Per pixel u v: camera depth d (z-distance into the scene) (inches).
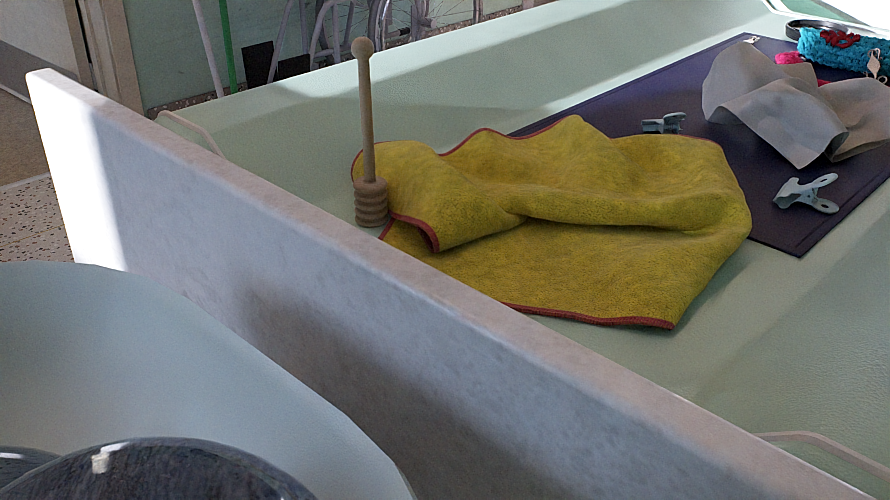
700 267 16.29
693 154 20.81
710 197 17.94
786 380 12.76
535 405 10.49
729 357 14.70
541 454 10.78
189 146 15.57
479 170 20.95
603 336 15.20
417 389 12.31
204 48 109.61
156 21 103.18
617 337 15.18
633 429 9.40
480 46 25.42
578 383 9.81
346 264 12.39
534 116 24.77
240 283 15.22
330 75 22.81
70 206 20.37
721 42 31.50
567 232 18.17
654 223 17.85
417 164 18.43
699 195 17.99
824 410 11.19
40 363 13.90
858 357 12.35
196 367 12.66
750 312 15.94
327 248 12.61
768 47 31.00
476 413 11.47
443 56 24.45
